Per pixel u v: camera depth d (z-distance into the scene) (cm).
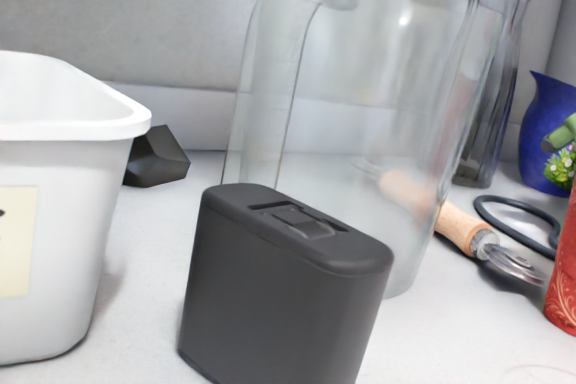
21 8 37.0
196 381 19.8
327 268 15.9
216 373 19.4
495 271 35.8
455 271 34.6
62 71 24.0
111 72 42.8
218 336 19.1
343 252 16.6
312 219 18.7
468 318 28.7
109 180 17.2
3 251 15.7
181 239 31.1
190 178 41.2
